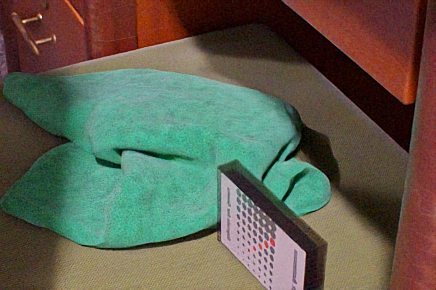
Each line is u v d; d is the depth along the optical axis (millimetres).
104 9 945
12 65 1445
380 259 704
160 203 720
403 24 473
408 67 480
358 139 833
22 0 1309
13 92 859
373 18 497
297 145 792
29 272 692
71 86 863
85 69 931
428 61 434
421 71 444
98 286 681
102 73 915
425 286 496
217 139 730
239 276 690
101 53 975
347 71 1143
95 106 787
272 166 756
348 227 734
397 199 764
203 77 918
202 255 709
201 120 781
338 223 738
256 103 807
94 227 719
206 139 735
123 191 705
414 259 491
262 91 896
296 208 746
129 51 963
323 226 735
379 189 776
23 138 833
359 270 696
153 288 679
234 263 701
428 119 446
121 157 760
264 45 970
